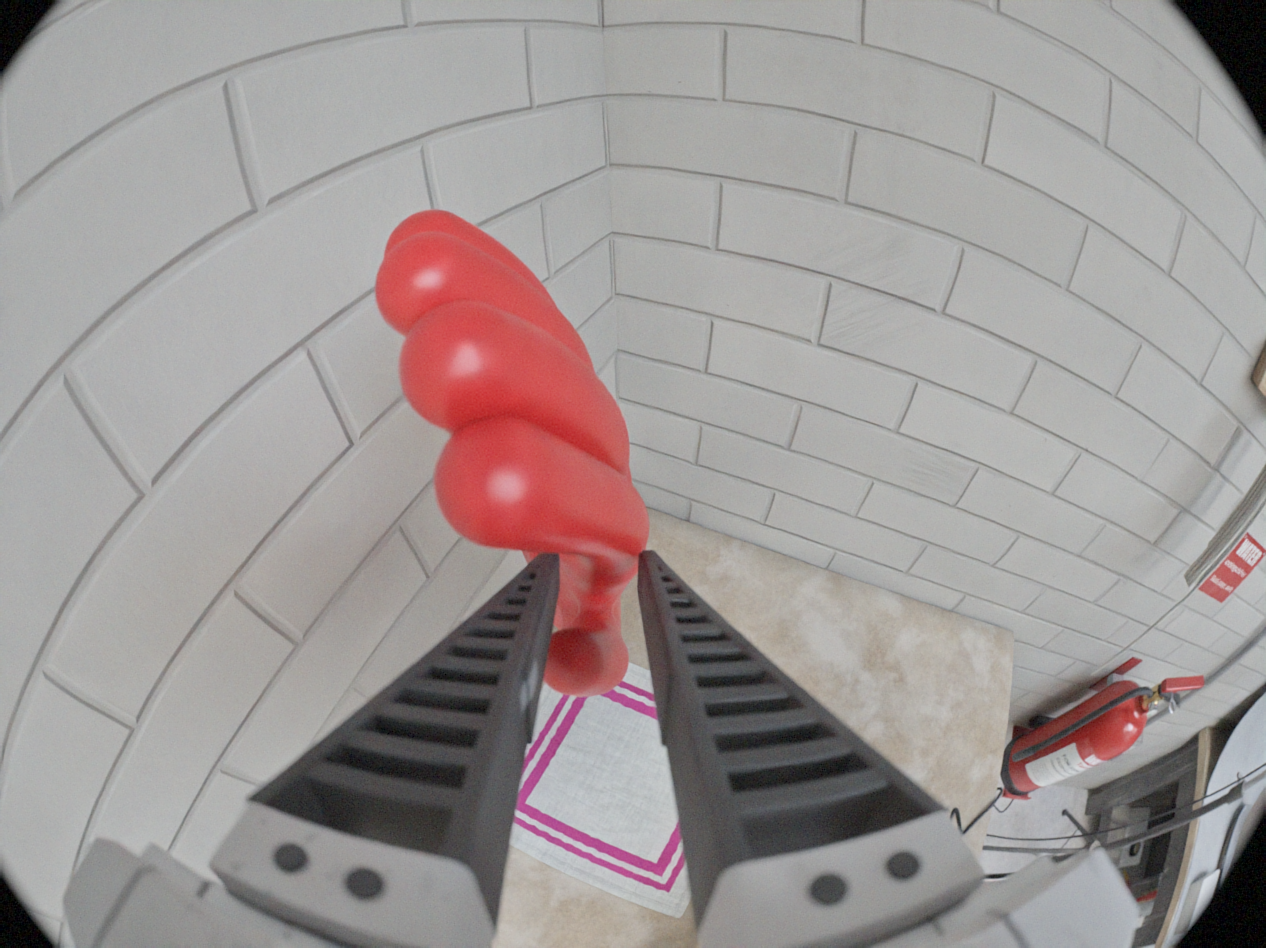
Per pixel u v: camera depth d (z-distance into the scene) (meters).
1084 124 0.153
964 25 0.161
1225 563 0.222
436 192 0.245
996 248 0.283
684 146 0.363
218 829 0.177
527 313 0.112
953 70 0.198
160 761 0.142
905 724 0.490
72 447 0.097
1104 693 0.442
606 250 0.465
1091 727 0.431
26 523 0.075
